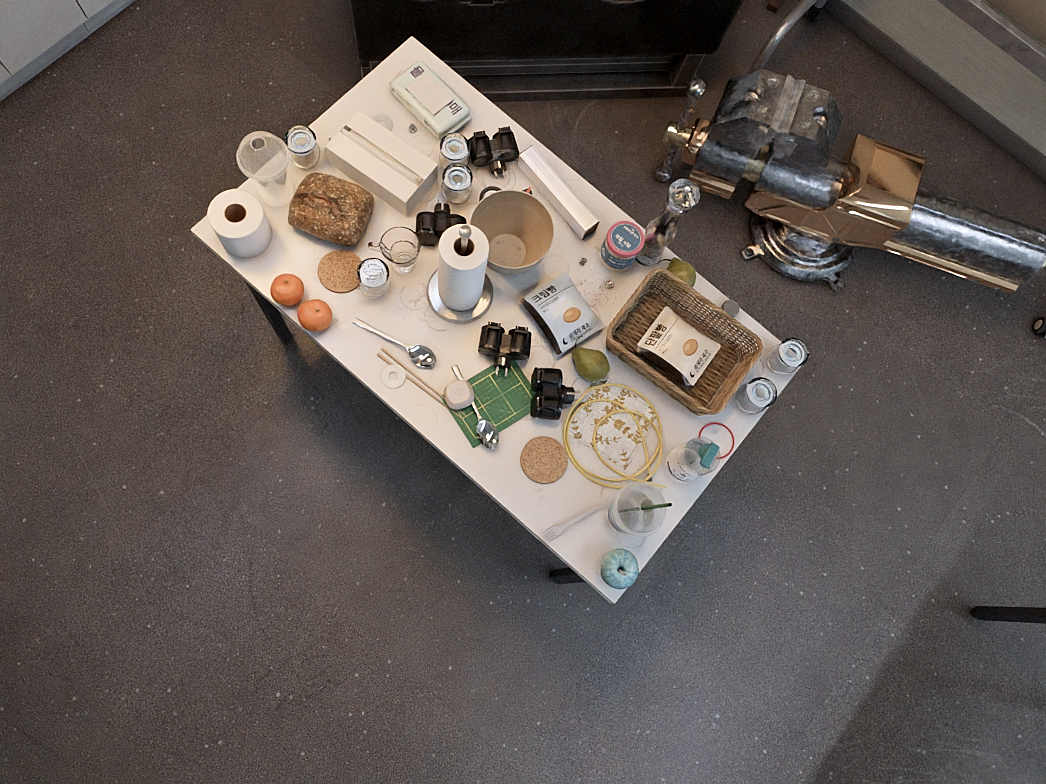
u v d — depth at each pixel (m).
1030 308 2.729
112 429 2.290
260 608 2.211
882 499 2.494
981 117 2.850
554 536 1.611
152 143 2.528
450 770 2.159
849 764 2.279
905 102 2.891
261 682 2.163
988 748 2.334
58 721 2.087
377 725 2.167
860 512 2.475
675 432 1.700
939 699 2.355
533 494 1.632
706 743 2.250
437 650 2.234
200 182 2.513
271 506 2.284
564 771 2.190
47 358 2.321
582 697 2.244
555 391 1.645
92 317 2.366
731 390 1.644
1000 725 2.355
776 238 2.602
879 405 2.575
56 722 2.086
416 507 2.328
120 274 2.409
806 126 2.162
